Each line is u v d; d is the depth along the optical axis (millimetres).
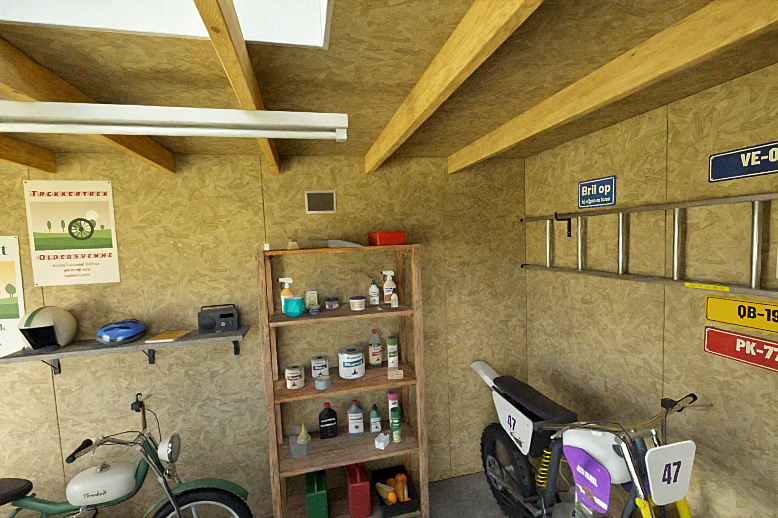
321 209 2305
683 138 1542
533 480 2012
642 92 1452
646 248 1739
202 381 2209
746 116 1321
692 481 1591
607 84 1185
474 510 2341
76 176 1985
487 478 2419
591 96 1252
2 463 1989
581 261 2087
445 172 2499
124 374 2104
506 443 2155
